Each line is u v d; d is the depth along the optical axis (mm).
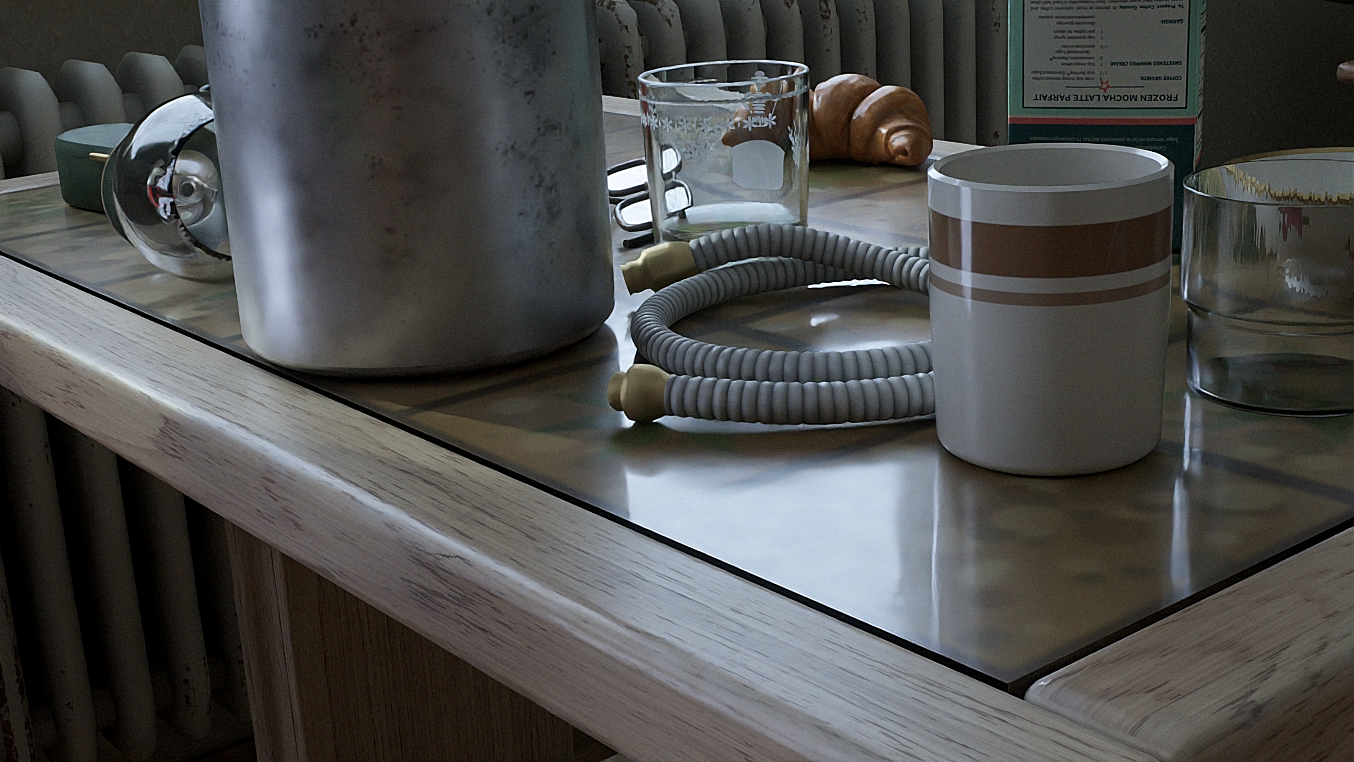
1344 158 835
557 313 743
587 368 739
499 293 723
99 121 1366
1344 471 582
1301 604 487
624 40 1656
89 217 1107
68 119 1377
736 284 822
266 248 729
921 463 610
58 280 947
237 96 716
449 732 1299
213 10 714
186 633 1489
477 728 1314
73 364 803
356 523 606
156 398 736
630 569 535
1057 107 868
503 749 1333
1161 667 456
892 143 1093
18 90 1340
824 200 1035
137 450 760
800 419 645
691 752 475
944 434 611
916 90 1928
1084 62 857
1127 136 861
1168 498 568
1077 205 557
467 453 648
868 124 1110
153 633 1529
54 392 830
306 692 1216
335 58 687
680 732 477
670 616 501
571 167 738
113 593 1445
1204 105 2462
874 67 1851
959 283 583
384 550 594
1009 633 482
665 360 717
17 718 1410
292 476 642
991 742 424
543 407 692
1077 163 625
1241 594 495
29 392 860
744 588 517
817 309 808
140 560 1513
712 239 826
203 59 1431
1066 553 531
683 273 825
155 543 1474
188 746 1679
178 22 1534
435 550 568
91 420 798
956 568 525
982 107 1993
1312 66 2605
